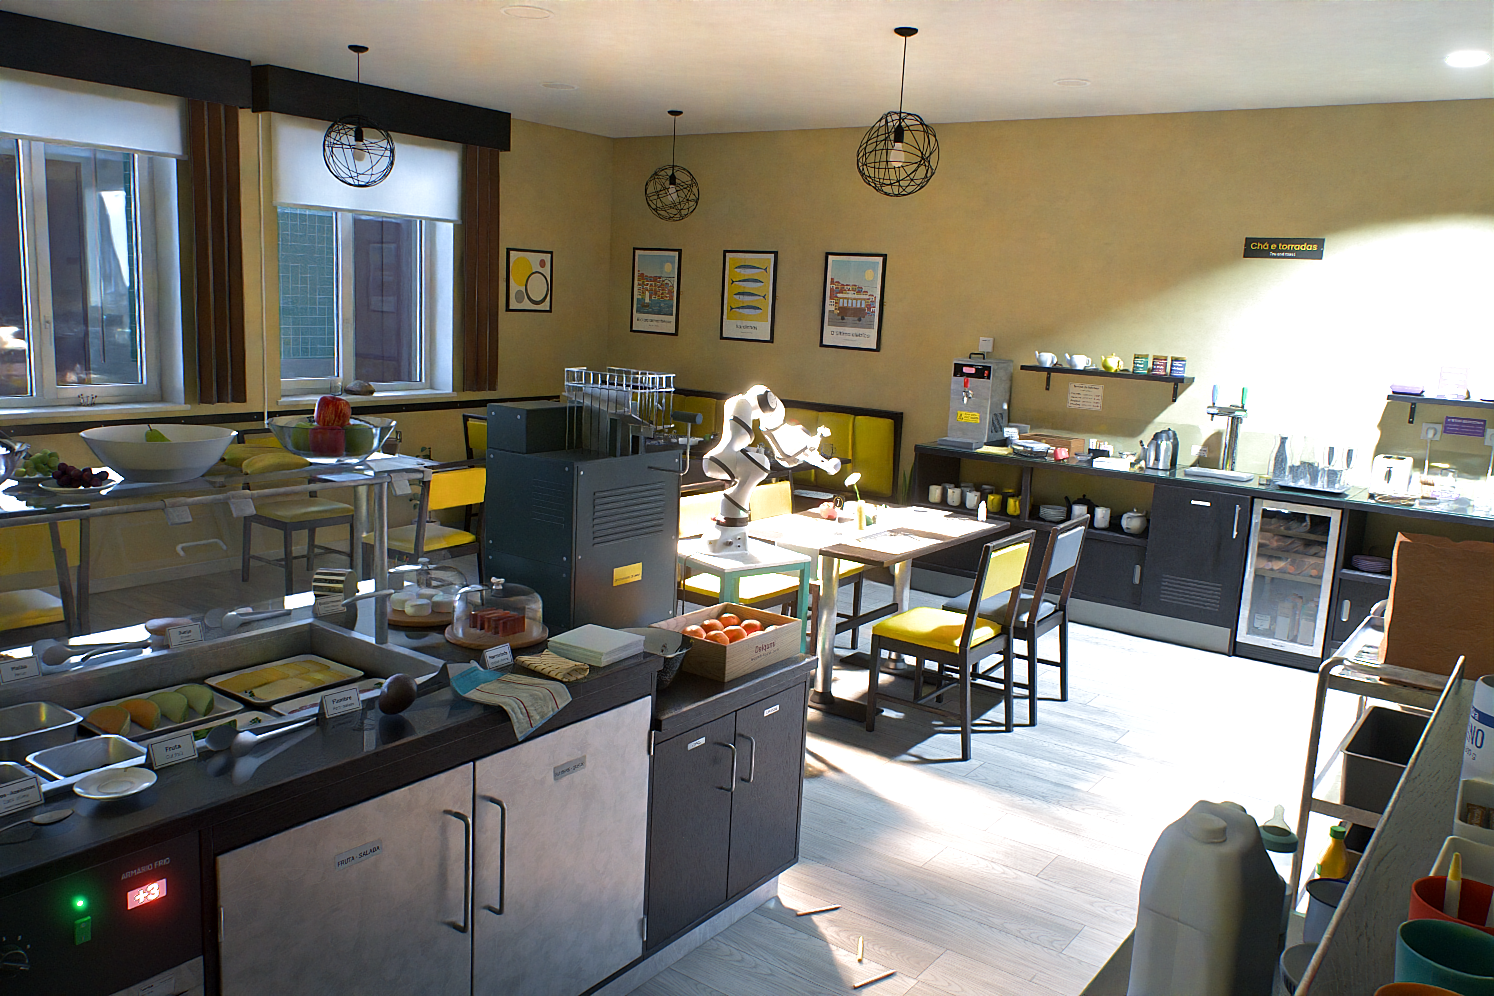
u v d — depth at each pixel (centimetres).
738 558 451.3
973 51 531.6
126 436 234.4
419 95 738.5
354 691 235.0
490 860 246.2
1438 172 594.9
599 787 271.3
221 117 643.5
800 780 345.9
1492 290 587.2
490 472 334.7
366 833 218.9
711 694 304.4
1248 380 658.4
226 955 198.7
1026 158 718.0
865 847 385.8
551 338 883.1
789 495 608.8
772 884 349.4
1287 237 638.6
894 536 508.0
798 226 817.7
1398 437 618.6
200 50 624.4
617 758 275.1
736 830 322.1
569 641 274.6
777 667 329.2
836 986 307.2
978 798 428.5
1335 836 300.8
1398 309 611.9
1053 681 567.1
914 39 513.2
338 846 214.2
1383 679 294.3
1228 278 658.5
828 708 509.0
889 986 308.4
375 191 739.1
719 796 313.0
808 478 821.0
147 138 622.6
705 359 877.8
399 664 271.8
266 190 683.5
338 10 513.0
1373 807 292.5
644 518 342.2
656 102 722.9
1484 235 586.6
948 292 757.8
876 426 780.7
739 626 345.6
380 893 223.6
